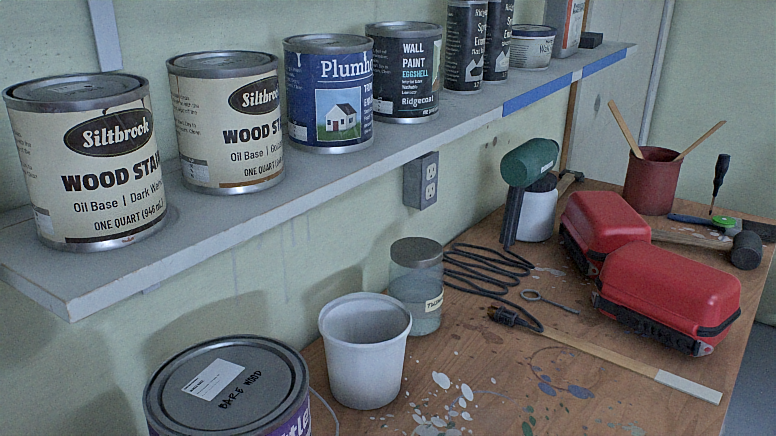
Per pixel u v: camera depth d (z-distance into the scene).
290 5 0.802
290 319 0.973
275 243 0.897
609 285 1.045
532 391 0.913
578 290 1.175
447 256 1.281
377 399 0.865
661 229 1.425
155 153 0.521
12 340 0.611
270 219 0.581
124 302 0.708
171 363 0.662
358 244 1.078
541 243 1.354
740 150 2.416
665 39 2.397
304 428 0.634
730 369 0.964
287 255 0.927
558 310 1.111
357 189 1.033
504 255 1.301
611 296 1.043
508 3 1.030
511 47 1.183
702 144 2.490
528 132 1.603
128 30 0.628
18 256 0.490
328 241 1.003
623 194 1.537
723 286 0.953
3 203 0.570
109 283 0.455
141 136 0.496
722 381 0.937
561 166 1.876
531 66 1.183
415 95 0.832
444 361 0.975
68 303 0.431
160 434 0.577
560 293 1.164
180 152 0.616
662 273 0.987
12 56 0.545
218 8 0.711
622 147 2.344
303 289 0.981
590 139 1.965
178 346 0.793
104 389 0.716
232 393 0.623
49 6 0.560
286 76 0.720
